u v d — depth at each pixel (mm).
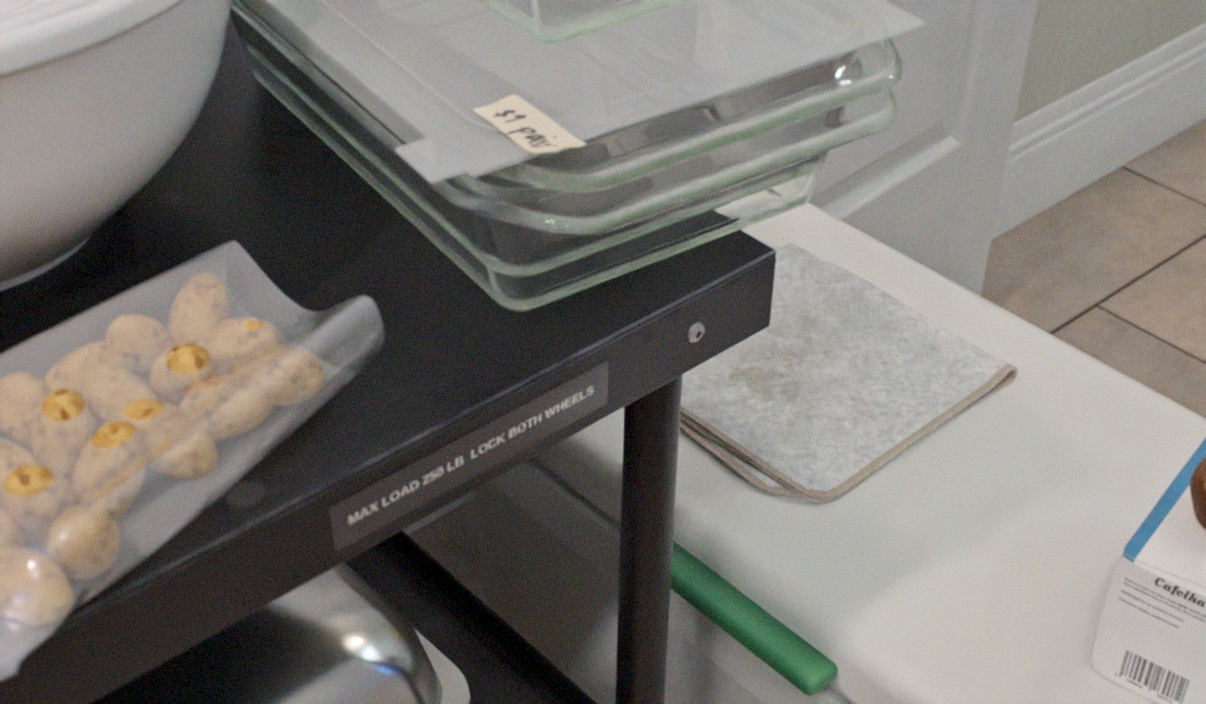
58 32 538
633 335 651
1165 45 1885
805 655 871
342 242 691
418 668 879
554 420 642
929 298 1096
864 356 1031
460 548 1418
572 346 637
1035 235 1814
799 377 1014
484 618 1039
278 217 706
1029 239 1807
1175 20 1875
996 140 1525
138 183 633
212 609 564
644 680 840
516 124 595
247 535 558
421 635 940
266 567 572
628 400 670
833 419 982
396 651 871
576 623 1078
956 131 1470
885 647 852
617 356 651
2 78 538
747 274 685
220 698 823
